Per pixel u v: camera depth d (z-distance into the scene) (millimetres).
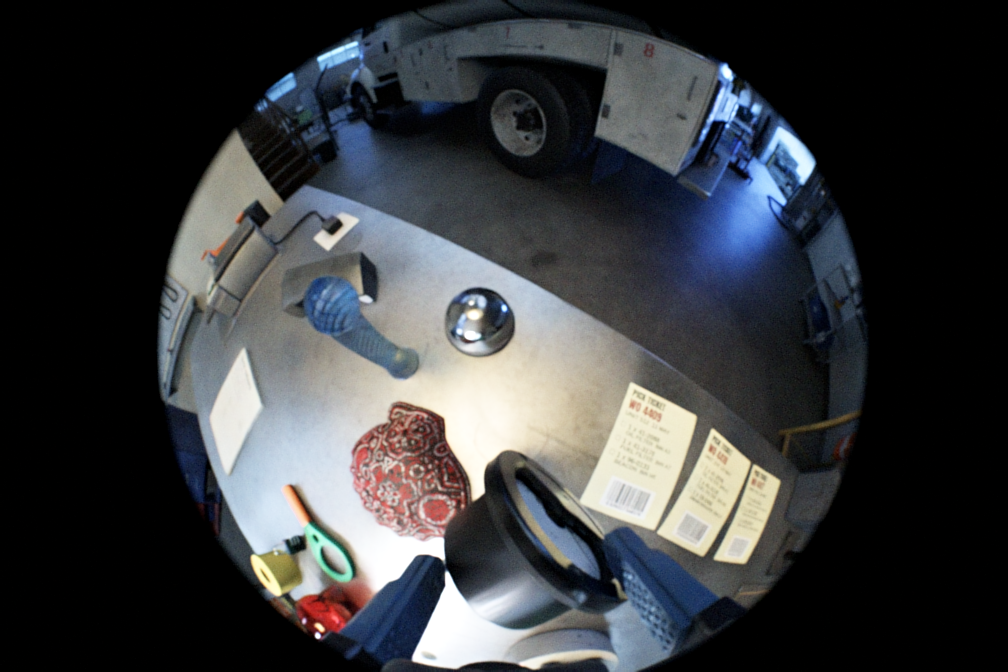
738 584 127
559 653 104
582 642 118
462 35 719
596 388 252
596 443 231
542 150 1461
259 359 265
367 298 274
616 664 80
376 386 254
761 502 180
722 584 138
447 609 160
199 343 281
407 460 190
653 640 115
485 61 1138
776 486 184
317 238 351
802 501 133
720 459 213
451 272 307
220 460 192
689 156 912
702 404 241
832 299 900
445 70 1146
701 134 679
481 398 249
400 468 187
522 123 1433
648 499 205
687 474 212
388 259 320
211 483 674
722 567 153
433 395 250
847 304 790
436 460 205
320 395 248
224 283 244
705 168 1167
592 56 611
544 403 247
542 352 267
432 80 1310
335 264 254
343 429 235
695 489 204
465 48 856
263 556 114
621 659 104
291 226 383
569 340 272
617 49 486
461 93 1354
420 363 263
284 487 188
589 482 216
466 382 255
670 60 375
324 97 4574
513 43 713
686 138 737
